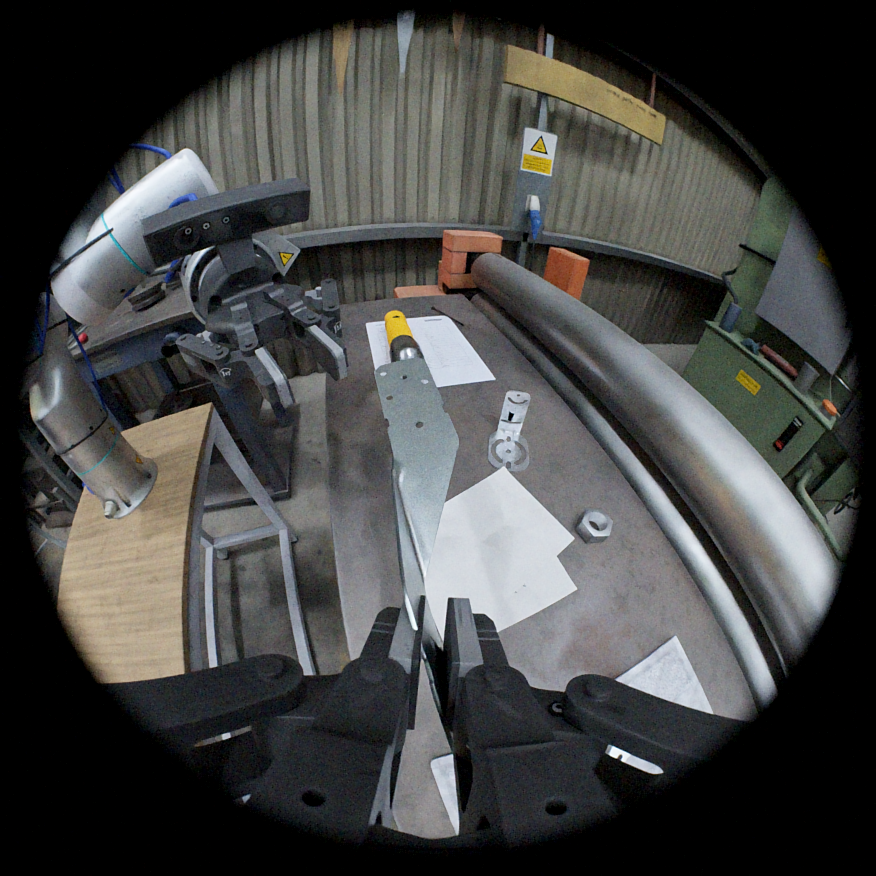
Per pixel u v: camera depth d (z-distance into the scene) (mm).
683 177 1441
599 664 175
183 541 369
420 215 1443
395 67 784
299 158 1030
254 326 172
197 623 319
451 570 233
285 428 1476
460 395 399
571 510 279
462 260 721
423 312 594
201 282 190
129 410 1106
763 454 1131
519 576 230
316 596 968
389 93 889
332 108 878
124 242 155
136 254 174
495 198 1440
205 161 844
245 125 796
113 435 349
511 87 946
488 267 604
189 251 139
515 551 247
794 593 126
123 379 1389
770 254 970
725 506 205
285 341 1736
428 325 548
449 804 103
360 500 278
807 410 839
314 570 1039
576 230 1685
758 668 145
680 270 1883
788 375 1021
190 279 190
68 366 241
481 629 72
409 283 1709
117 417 697
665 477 313
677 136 1158
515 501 284
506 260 594
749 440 1217
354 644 186
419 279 1730
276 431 1457
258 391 1109
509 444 337
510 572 233
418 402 156
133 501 386
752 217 1721
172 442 515
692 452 243
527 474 310
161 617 278
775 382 1008
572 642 190
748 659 159
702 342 1426
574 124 1135
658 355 2560
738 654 171
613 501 287
